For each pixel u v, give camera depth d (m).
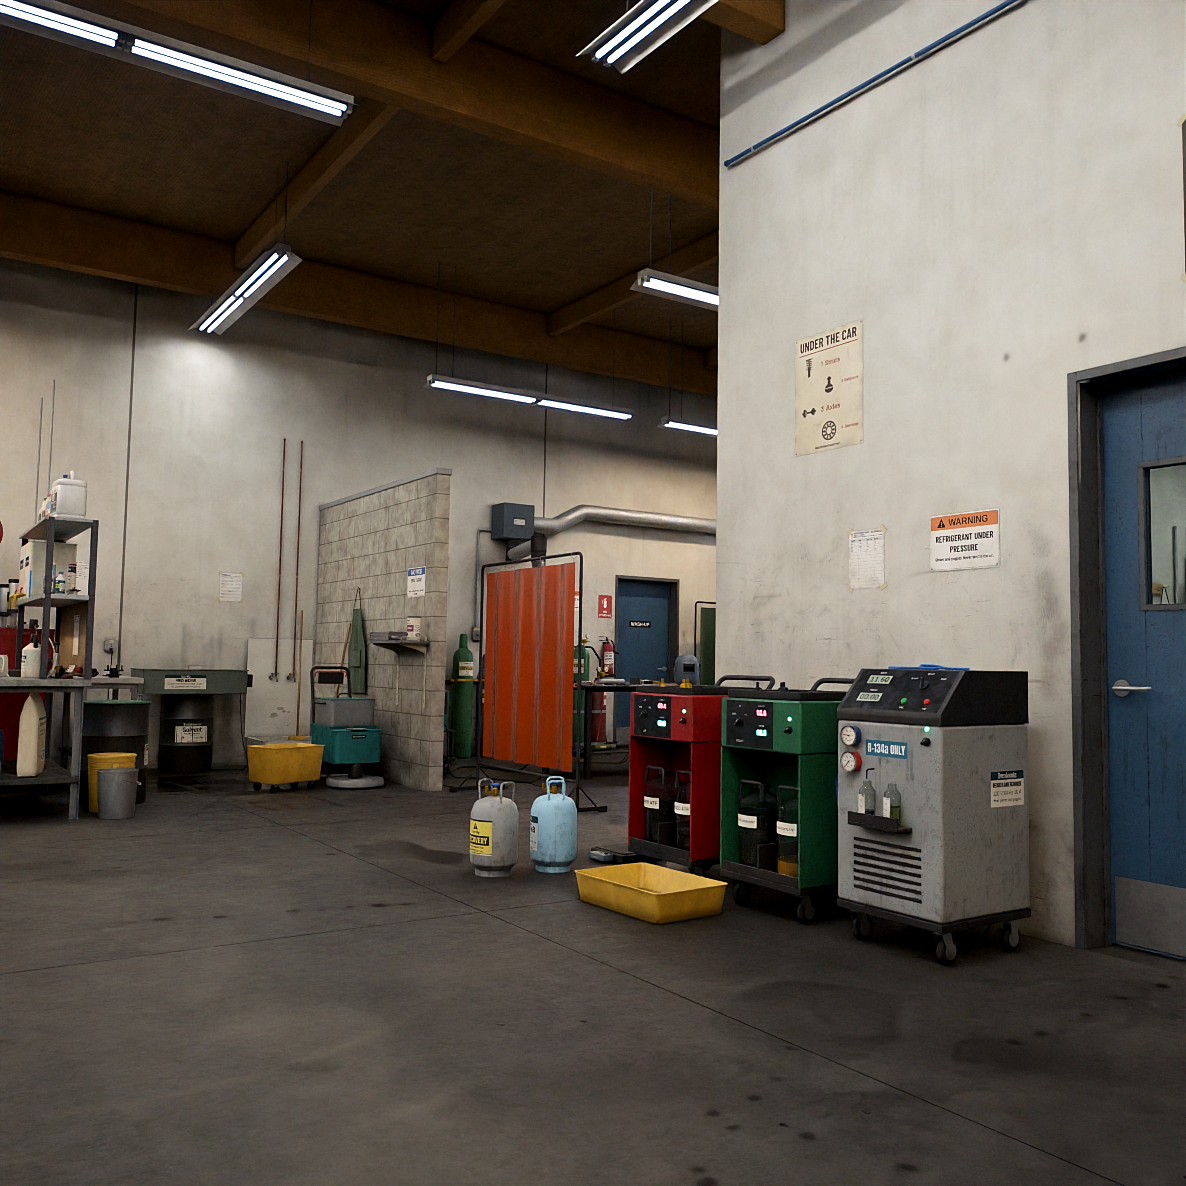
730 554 5.942
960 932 4.318
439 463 11.980
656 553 13.610
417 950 3.944
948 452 4.760
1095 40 4.275
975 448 4.644
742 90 6.066
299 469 11.087
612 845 5.953
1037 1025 3.227
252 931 4.178
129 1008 3.244
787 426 5.620
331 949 3.939
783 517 5.609
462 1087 2.686
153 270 9.818
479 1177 2.220
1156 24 4.069
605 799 8.392
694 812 4.976
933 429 4.835
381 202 9.278
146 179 8.905
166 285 9.936
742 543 5.864
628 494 13.411
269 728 10.775
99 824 6.743
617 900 4.585
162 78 7.342
